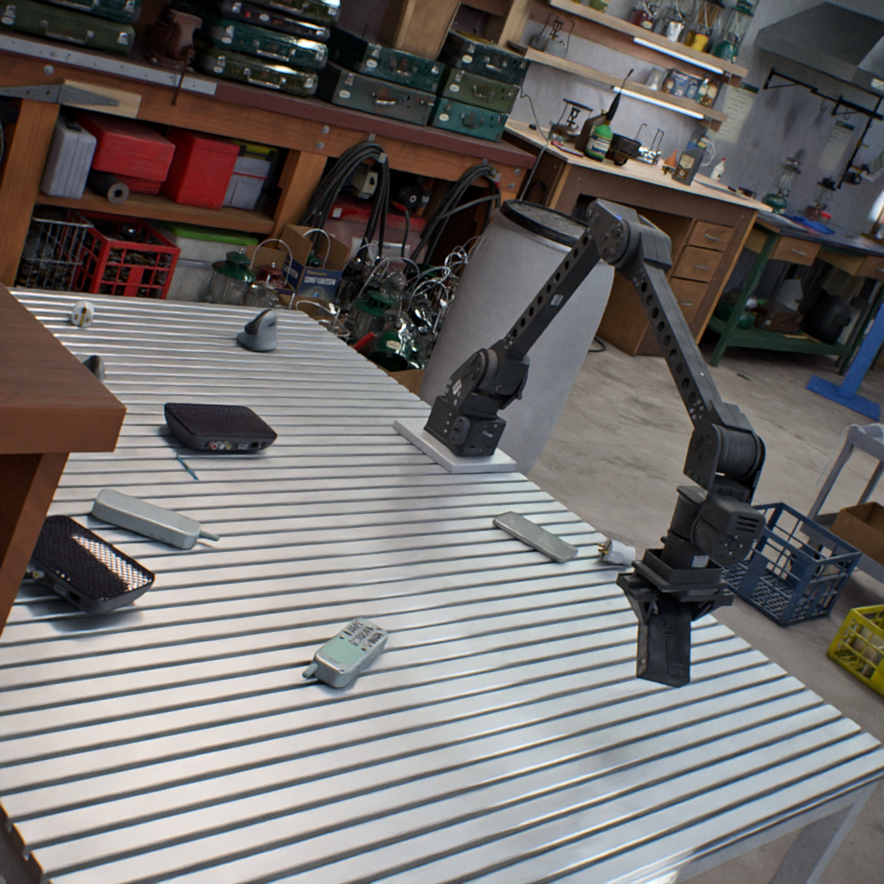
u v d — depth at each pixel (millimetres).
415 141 5418
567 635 1736
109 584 1372
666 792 1459
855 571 5150
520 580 1847
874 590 5024
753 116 7821
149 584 1408
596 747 1495
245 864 1111
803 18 7523
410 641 1566
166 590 1487
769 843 3099
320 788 1244
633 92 6712
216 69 4698
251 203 5237
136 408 1904
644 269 1757
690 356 1645
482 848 1248
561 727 1508
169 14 4483
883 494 6358
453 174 5702
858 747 1731
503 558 1883
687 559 1569
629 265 1793
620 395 6284
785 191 7805
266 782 1223
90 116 4692
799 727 1724
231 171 5007
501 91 5762
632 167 6473
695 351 1659
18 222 4465
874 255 8099
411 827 1239
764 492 5680
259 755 1258
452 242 6418
